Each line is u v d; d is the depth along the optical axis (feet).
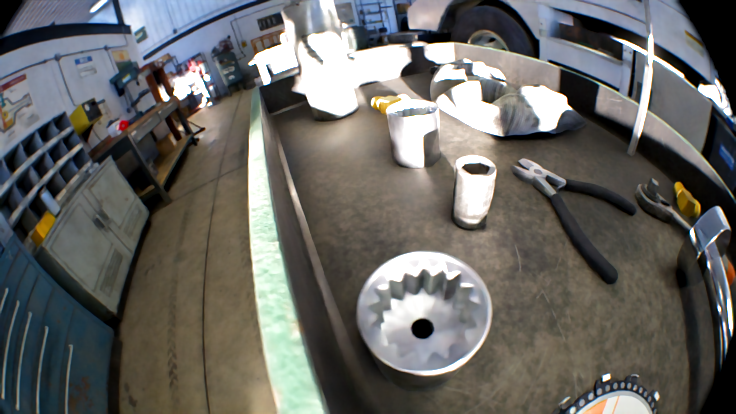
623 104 0.482
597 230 0.368
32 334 1.045
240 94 19.083
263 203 0.338
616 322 0.234
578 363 0.228
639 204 0.353
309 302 0.289
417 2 5.939
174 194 7.258
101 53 4.998
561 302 0.307
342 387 0.232
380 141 0.790
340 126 0.951
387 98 0.920
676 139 0.261
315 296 0.360
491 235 0.442
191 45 17.033
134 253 5.083
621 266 0.292
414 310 0.296
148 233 5.938
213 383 2.693
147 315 3.744
